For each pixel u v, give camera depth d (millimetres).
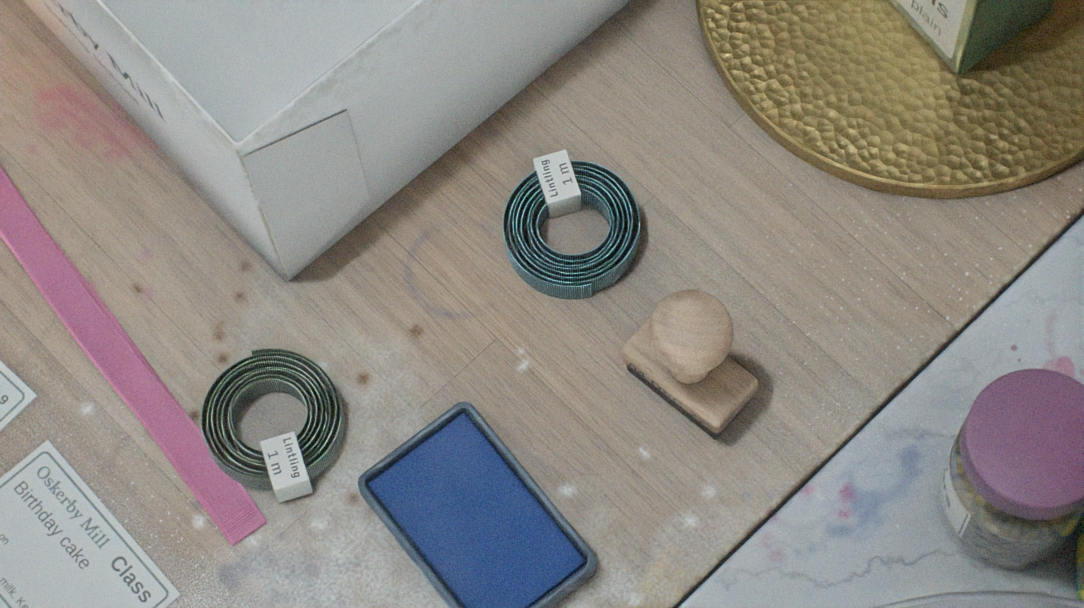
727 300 931
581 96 968
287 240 909
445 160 959
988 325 923
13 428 924
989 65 952
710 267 937
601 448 910
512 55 937
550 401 919
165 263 948
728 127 959
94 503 910
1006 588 883
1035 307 924
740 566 891
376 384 924
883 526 894
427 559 885
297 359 918
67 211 958
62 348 936
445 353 928
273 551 901
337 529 903
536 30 935
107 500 911
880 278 932
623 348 901
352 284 941
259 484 901
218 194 926
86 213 957
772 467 905
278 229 896
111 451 919
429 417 918
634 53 974
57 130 972
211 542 903
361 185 921
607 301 933
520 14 913
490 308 934
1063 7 960
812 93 951
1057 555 887
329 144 874
